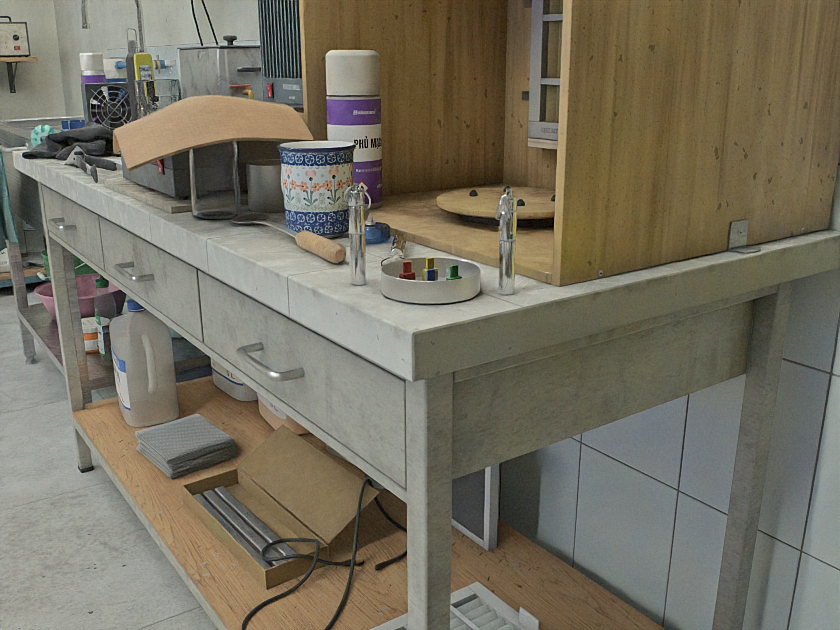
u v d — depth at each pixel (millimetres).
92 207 1309
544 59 1083
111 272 1447
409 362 606
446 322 618
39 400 2499
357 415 778
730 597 1080
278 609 1279
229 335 1019
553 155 1139
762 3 776
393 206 1039
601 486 1351
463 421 743
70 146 1642
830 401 992
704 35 739
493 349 647
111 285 2764
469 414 746
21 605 1548
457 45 1127
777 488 1075
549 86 1084
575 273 716
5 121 2569
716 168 796
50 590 1595
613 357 845
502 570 1375
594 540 1388
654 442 1239
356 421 782
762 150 834
